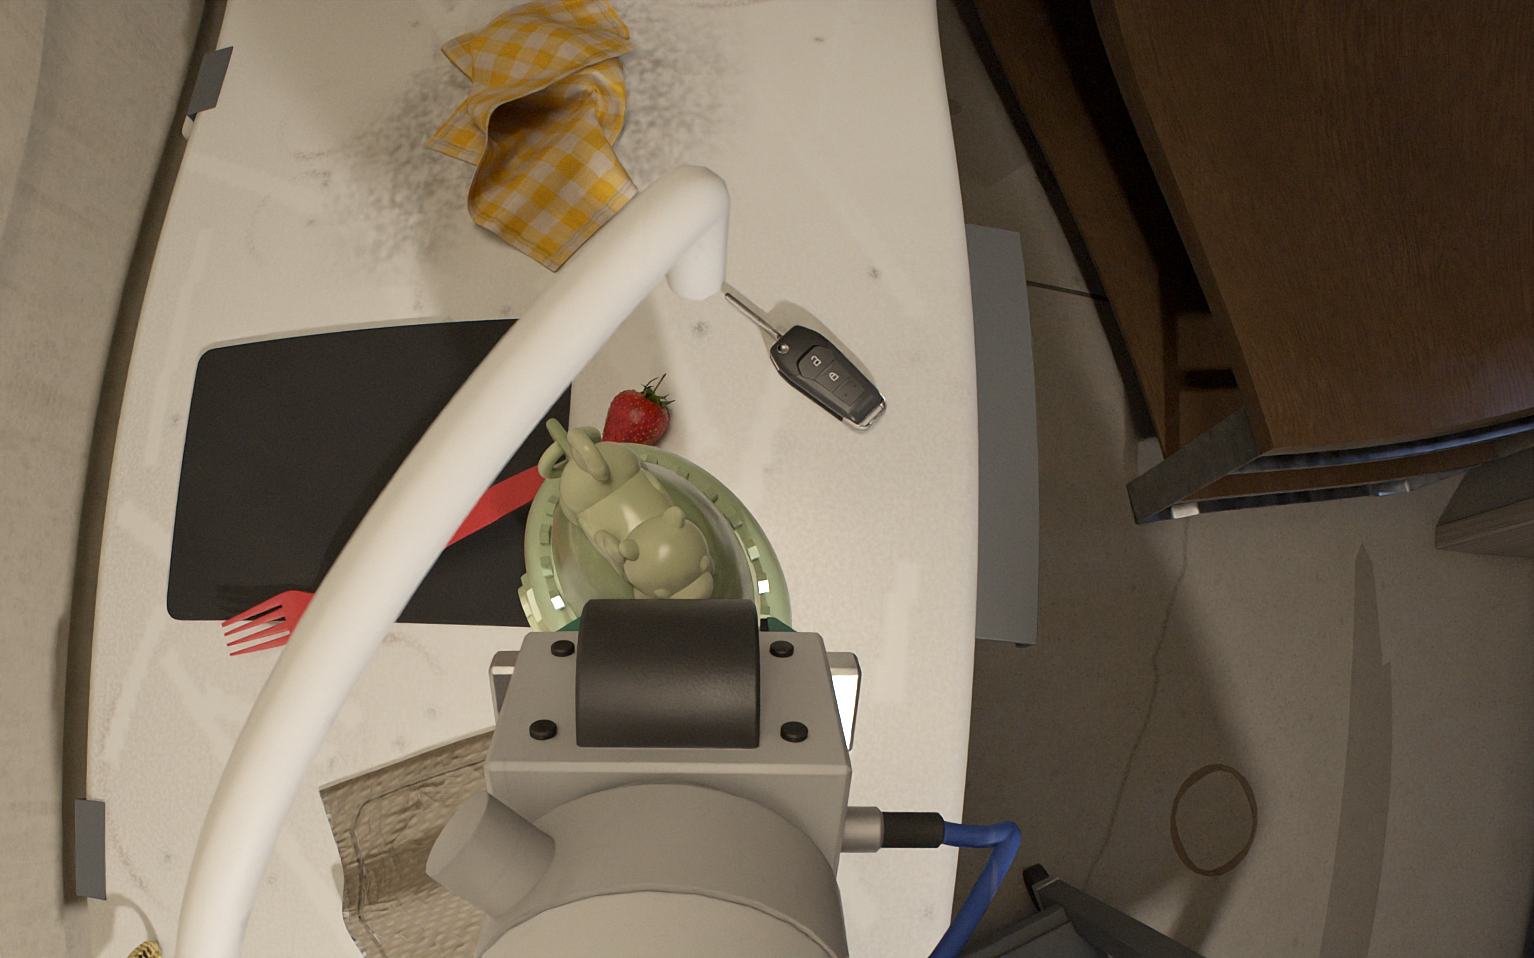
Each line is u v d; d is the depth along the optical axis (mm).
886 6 390
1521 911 1055
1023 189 1132
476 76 414
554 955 146
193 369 477
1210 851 1167
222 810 78
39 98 448
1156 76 700
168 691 491
